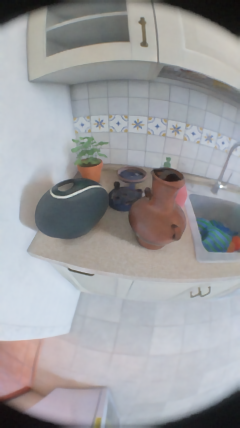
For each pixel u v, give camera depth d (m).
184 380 0.355
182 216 0.341
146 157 0.708
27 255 0.436
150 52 0.152
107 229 0.495
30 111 0.315
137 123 0.578
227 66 0.094
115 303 1.027
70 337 0.785
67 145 0.626
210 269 0.351
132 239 0.461
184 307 0.924
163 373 0.478
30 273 0.449
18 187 0.366
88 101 0.524
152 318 0.900
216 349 0.504
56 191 0.329
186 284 0.496
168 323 0.843
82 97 0.509
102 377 0.502
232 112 0.357
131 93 0.465
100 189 0.391
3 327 0.242
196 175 0.706
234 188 0.659
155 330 0.814
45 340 0.730
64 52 0.166
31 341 0.692
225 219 0.681
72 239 0.467
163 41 0.111
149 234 0.334
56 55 0.172
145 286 0.574
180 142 0.593
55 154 0.541
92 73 0.304
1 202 0.304
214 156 0.580
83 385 0.421
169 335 0.757
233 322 0.646
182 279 0.346
